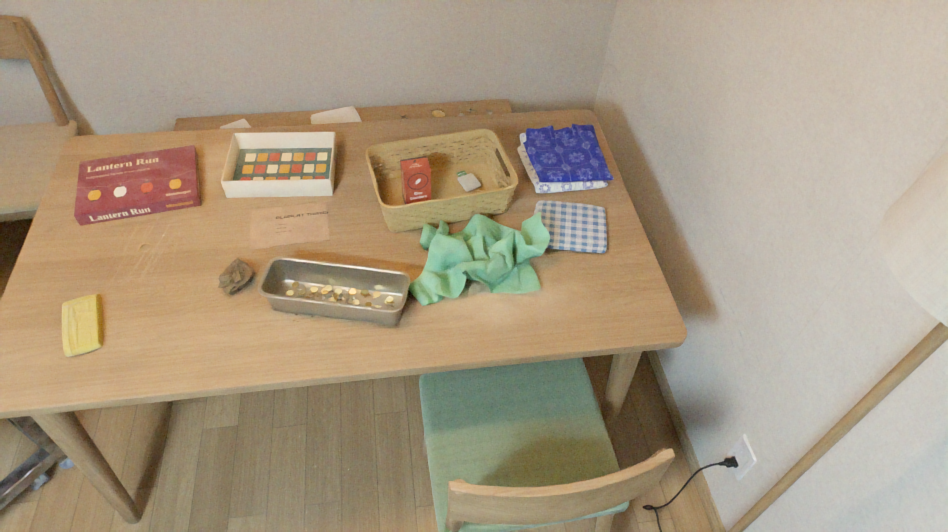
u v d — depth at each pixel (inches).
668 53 72.14
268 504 70.73
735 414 64.21
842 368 48.14
